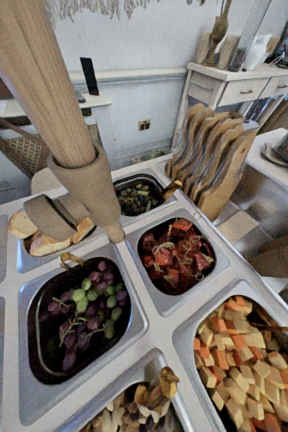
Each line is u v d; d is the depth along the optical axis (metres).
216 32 0.775
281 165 0.439
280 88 1.143
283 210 0.370
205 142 0.287
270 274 0.292
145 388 0.151
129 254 0.230
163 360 0.159
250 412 0.147
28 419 0.131
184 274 0.233
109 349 0.161
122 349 0.163
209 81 0.908
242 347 0.174
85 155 0.083
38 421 0.132
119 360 0.158
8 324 0.171
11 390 0.141
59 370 0.163
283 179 0.370
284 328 0.173
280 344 0.189
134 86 0.945
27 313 0.176
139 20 0.718
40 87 0.051
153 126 1.279
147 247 0.254
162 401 0.105
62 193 0.300
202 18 0.839
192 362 0.157
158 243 0.278
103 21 0.663
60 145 0.071
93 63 0.759
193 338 0.170
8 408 0.135
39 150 0.810
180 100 1.206
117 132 1.149
